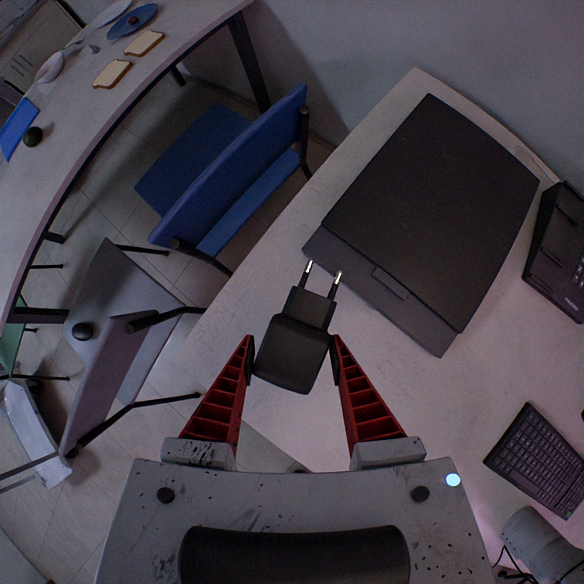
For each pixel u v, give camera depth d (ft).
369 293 1.367
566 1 0.408
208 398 0.443
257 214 4.106
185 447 0.338
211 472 0.290
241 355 0.576
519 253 1.402
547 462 1.199
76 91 1.905
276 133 1.666
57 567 4.135
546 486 1.176
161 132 4.430
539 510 1.212
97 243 4.397
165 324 2.586
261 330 1.526
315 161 4.079
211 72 3.977
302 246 1.536
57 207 1.972
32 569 4.071
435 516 0.228
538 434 1.234
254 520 0.239
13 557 3.771
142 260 4.257
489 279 1.262
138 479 0.265
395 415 1.421
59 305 4.423
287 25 2.127
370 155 1.535
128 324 1.610
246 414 1.502
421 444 0.341
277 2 1.836
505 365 1.368
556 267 1.263
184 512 0.237
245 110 4.277
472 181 1.303
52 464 3.653
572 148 1.276
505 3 0.747
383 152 1.362
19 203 1.864
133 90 1.783
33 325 4.497
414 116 1.359
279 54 2.689
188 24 1.808
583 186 1.428
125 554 0.174
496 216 1.277
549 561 0.656
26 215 1.829
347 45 2.023
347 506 0.254
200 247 2.602
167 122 4.436
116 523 0.205
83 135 1.807
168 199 2.681
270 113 1.421
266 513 0.247
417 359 1.432
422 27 1.373
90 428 1.791
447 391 1.399
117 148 4.528
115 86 1.822
